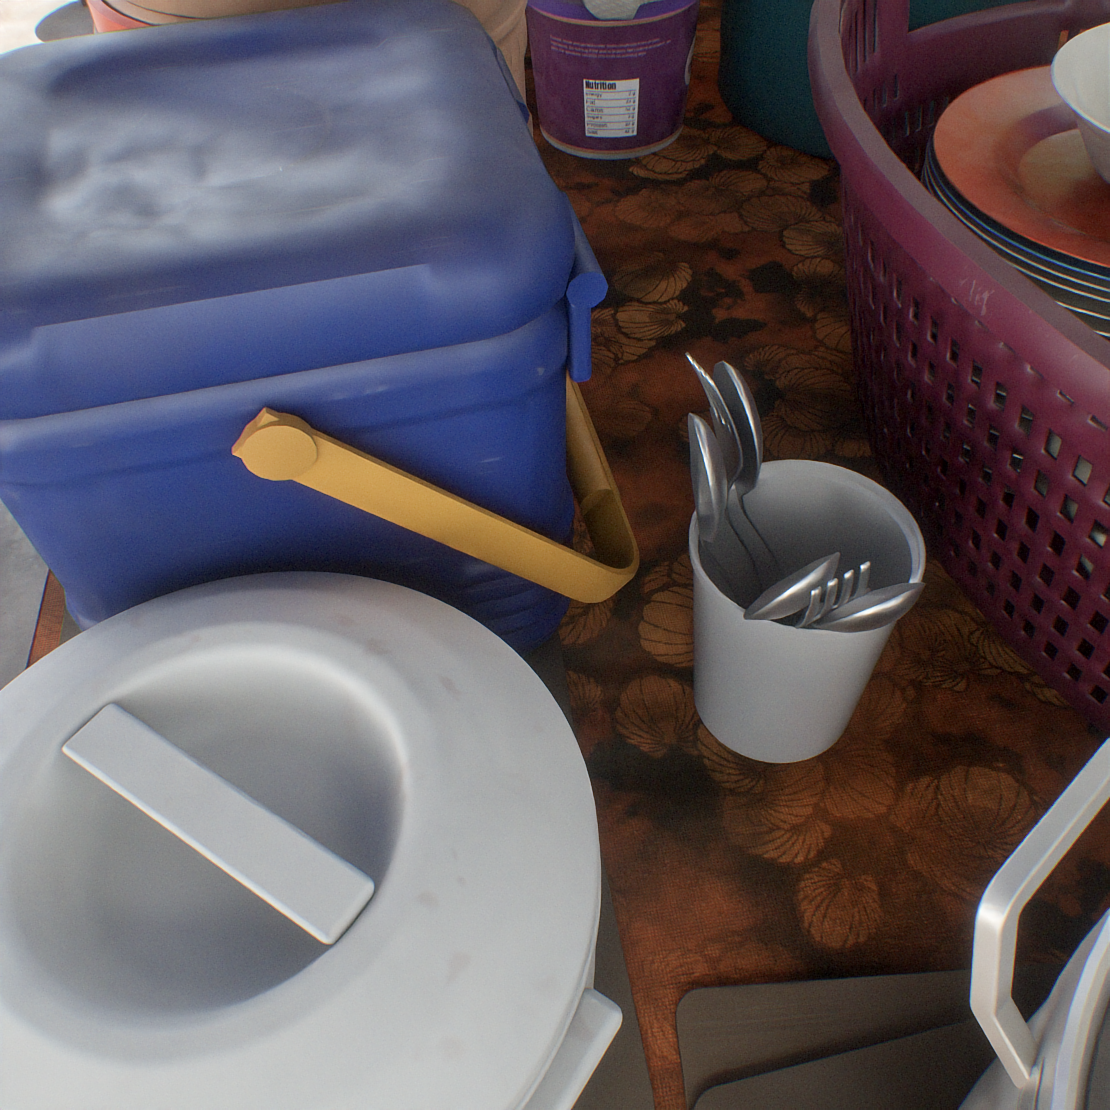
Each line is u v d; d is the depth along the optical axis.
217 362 0.348
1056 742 0.498
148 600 0.431
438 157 0.379
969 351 0.440
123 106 0.422
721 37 0.889
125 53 0.448
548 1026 0.306
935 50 0.618
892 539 0.450
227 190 0.376
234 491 0.396
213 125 0.408
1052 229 0.489
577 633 0.551
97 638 0.384
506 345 0.374
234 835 0.320
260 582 0.408
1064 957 0.433
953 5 0.744
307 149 0.393
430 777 0.331
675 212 0.813
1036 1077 0.246
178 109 0.418
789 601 0.364
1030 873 0.236
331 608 0.384
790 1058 0.408
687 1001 0.423
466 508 0.415
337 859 0.314
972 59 0.633
